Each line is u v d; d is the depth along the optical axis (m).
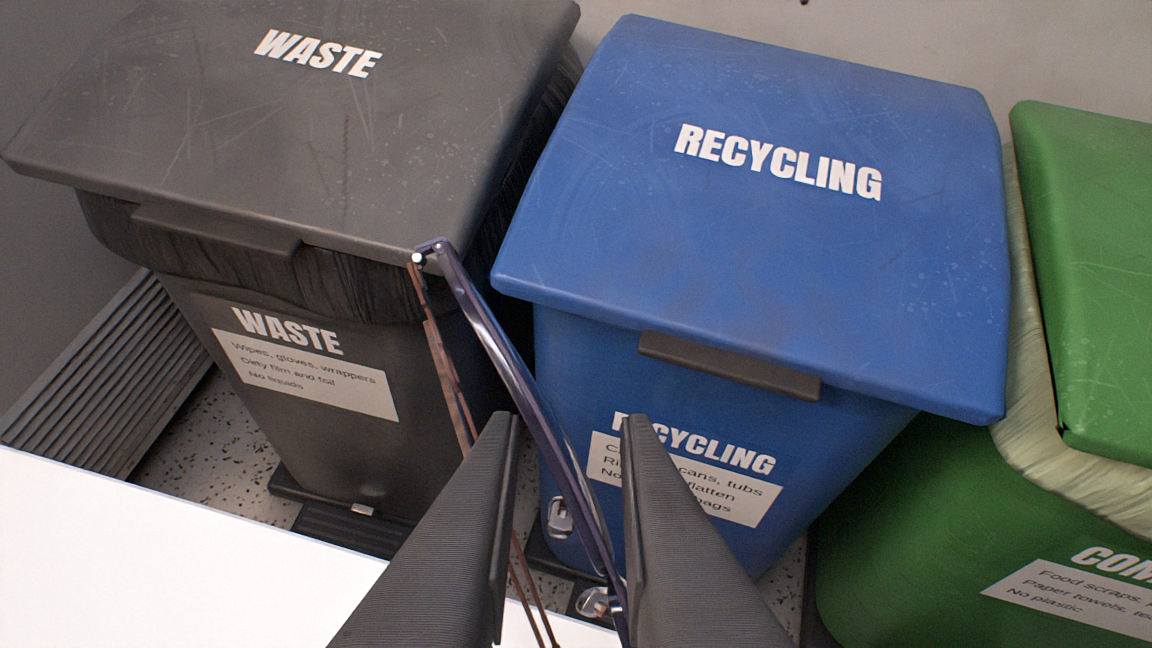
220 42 0.585
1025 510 0.566
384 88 0.566
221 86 0.554
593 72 0.597
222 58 0.573
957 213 0.525
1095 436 0.444
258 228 0.511
